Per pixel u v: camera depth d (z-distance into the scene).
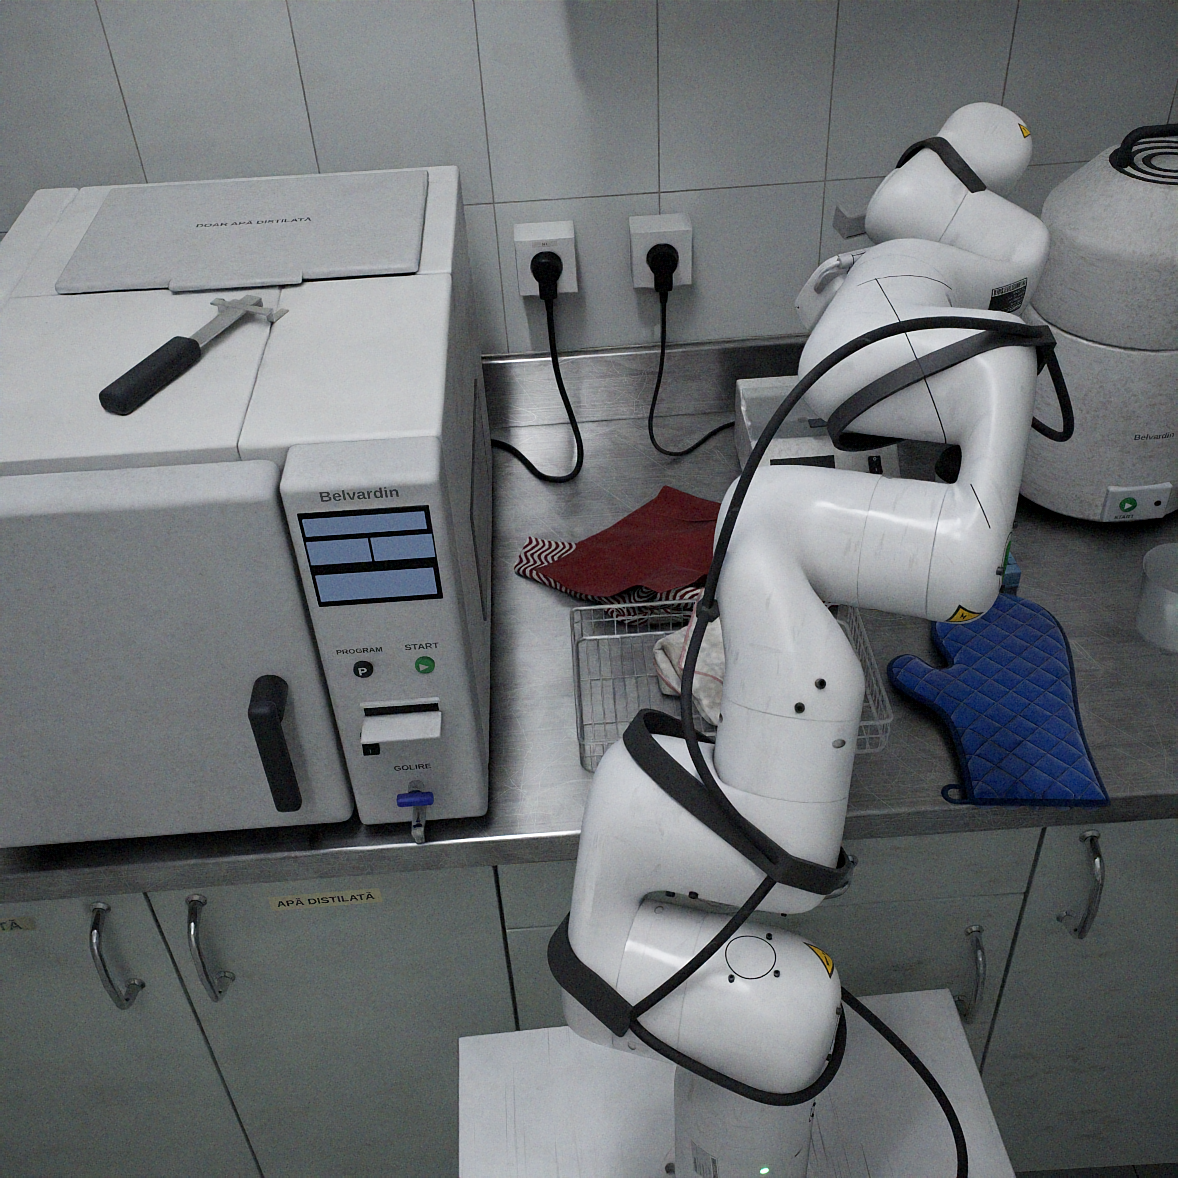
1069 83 1.504
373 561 0.978
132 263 1.206
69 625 1.003
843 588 0.792
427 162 1.519
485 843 1.186
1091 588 1.416
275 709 1.018
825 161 1.544
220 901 1.274
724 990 0.772
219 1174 1.606
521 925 1.325
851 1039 1.083
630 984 0.785
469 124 1.493
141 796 1.128
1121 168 1.324
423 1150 1.599
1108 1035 1.513
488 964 1.365
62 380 1.064
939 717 1.276
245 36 1.422
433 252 1.223
